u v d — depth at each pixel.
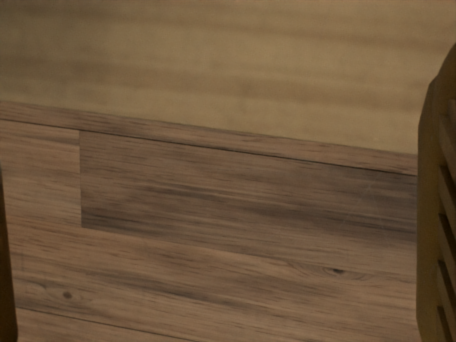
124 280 1.260
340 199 1.154
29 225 1.281
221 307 1.231
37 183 1.263
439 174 0.133
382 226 1.148
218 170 1.189
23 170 1.264
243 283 1.214
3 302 0.138
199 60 0.291
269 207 1.181
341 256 1.170
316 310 1.196
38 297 1.303
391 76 0.277
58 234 1.272
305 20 0.280
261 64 0.286
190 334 1.252
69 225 1.264
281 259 1.193
